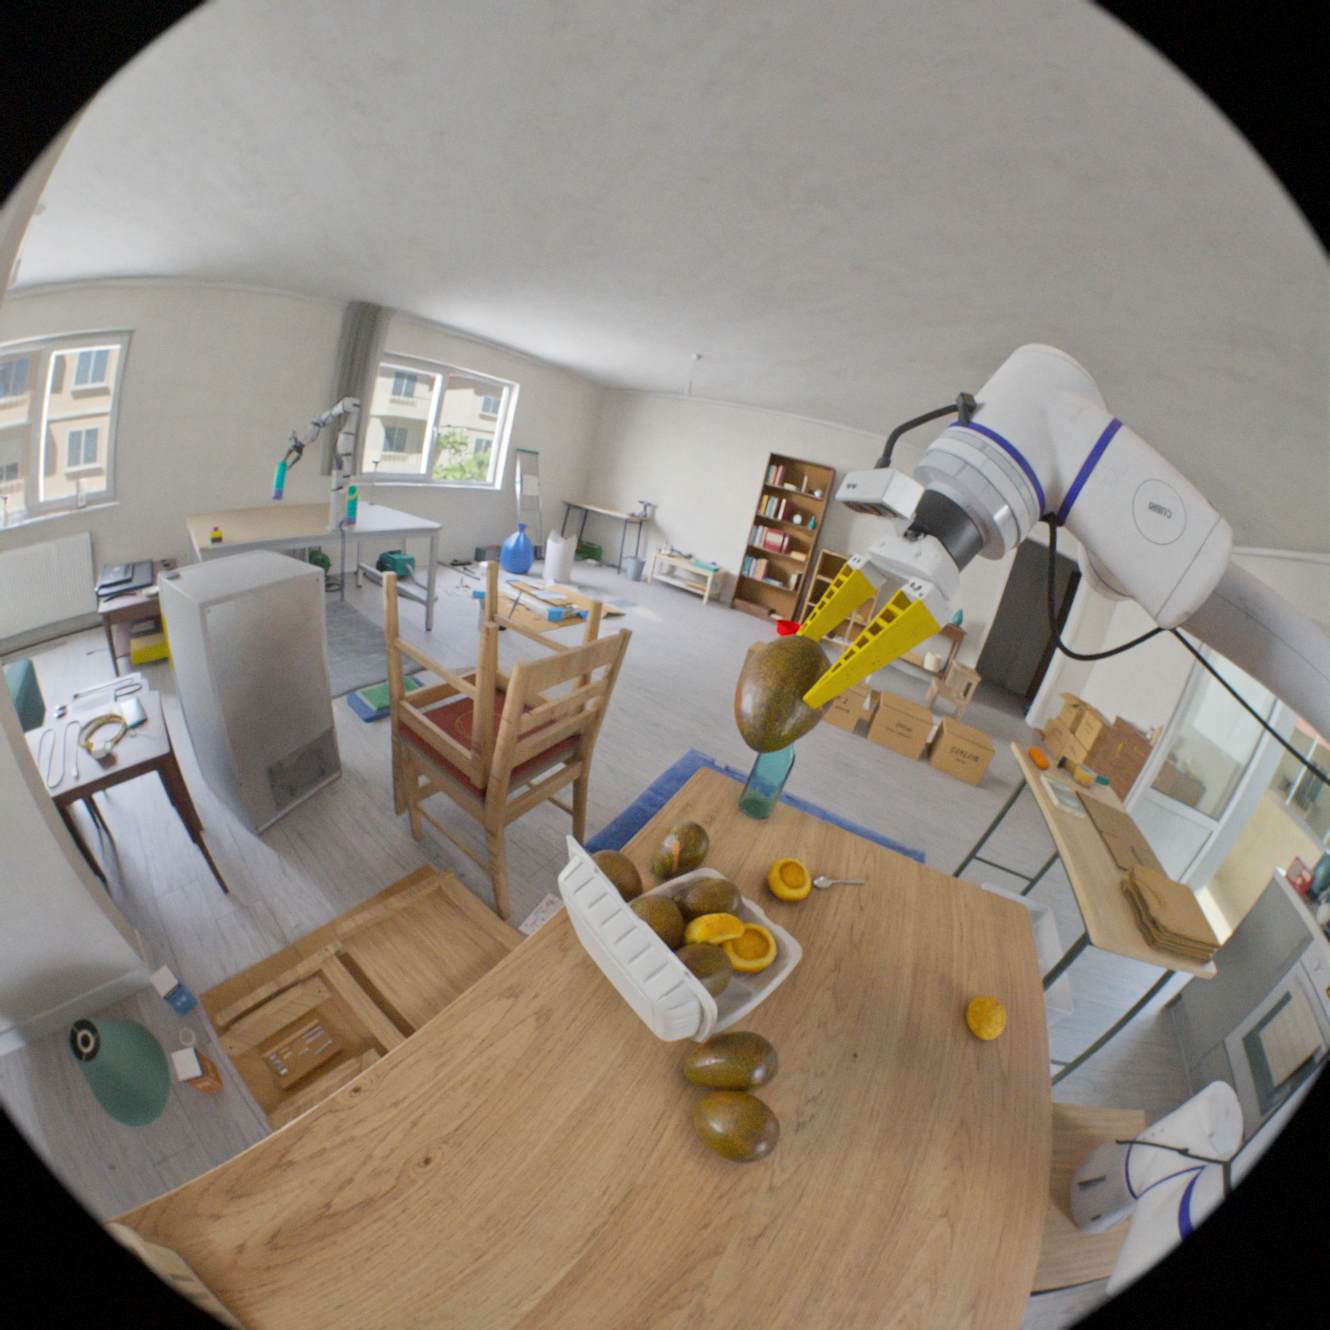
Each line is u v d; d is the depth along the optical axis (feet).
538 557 18.939
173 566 6.241
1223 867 4.537
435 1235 0.385
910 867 2.334
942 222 2.805
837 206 3.355
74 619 4.557
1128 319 2.206
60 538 3.594
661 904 1.566
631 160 3.279
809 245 4.496
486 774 3.408
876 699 12.298
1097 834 2.788
